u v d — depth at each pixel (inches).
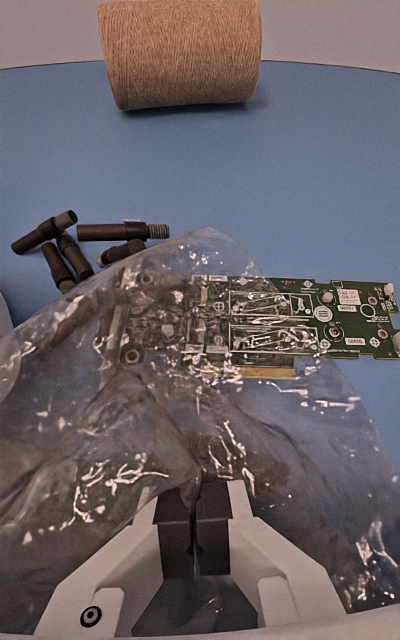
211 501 2.75
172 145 10.30
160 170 9.39
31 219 8.15
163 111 11.97
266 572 2.02
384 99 13.22
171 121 11.41
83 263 6.62
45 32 15.10
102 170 9.46
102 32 8.67
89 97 13.12
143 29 8.80
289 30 14.67
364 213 8.22
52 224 6.69
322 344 5.83
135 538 2.27
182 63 9.61
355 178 9.20
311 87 13.73
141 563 2.23
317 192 8.74
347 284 6.63
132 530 2.38
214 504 2.70
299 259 7.21
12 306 6.49
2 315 4.86
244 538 2.26
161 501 2.78
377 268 7.06
